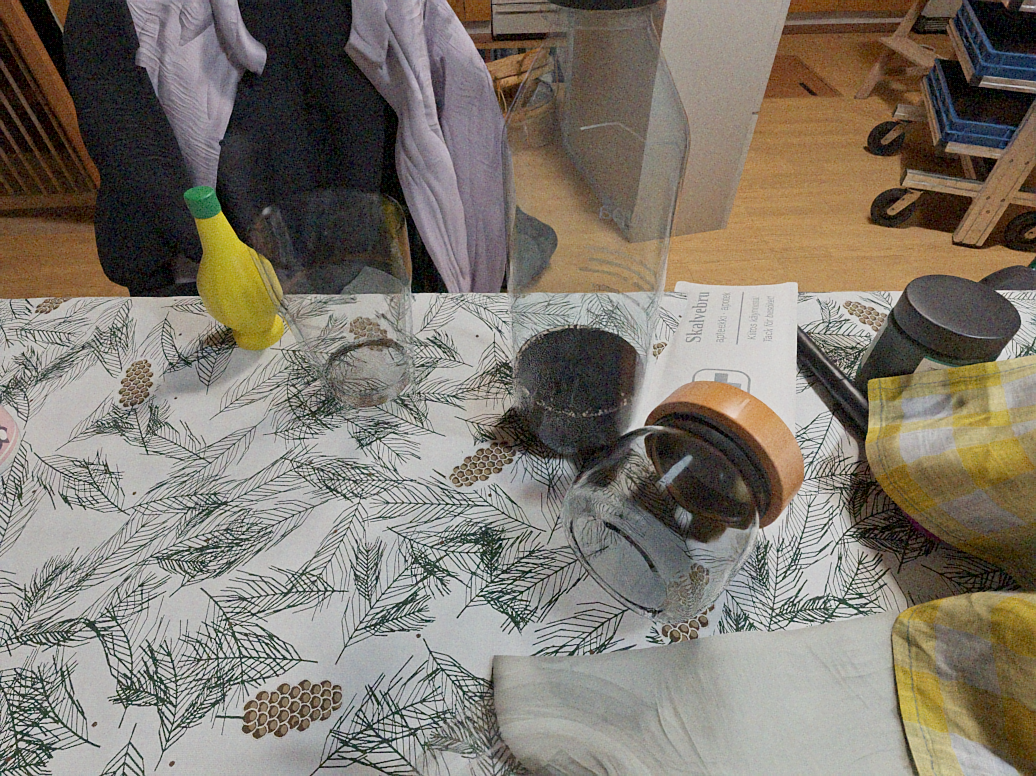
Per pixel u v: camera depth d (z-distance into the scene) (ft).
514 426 1.274
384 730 0.869
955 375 1.131
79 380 1.397
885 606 0.986
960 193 5.841
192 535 1.102
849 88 9.198
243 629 0.978
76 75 2.428
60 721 0.883
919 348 1.151
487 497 1.150
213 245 1.257
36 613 1.000
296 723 0.877
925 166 7.331
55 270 6.054
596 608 0.992
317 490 1.168
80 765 0.843
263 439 1.261
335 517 1.124
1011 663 0.814
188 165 2.659
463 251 3.141
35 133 7.889
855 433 1.246
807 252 6.041
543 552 1.066
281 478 1.188
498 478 1.182
